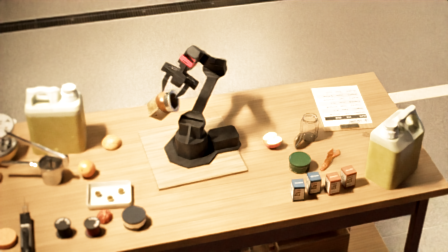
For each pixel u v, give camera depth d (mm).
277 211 2972
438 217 4217
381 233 4100
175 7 5829
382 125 3057
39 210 2890
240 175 3116
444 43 5595
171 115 3384
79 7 5670
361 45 5504
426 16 5875
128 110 3392
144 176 3075
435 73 5291
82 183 3020
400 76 5237
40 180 3016
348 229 3632
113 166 3108
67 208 2909
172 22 5586
